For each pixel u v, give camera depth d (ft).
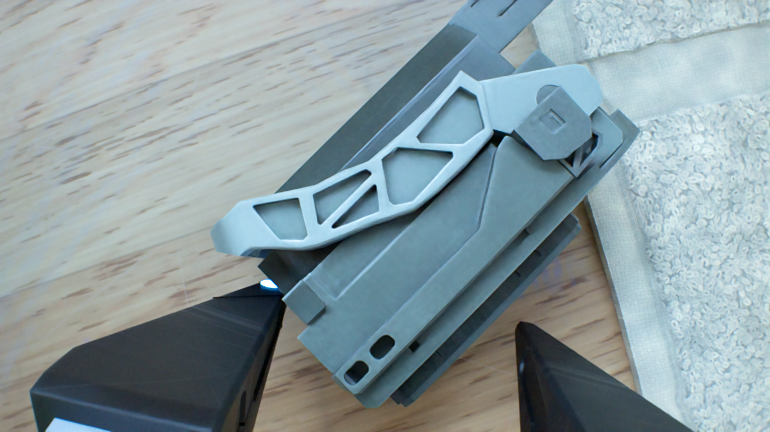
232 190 0.484
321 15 0.493
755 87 0.482
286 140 0.487
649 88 0.480
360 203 0.359
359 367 0.357
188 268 0.480
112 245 0.480
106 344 0.275
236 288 0.480
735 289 0.472
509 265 0.355
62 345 0.475
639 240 0.473
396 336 0.337
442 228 0.358
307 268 0.374
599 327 0.481
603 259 0.479
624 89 0.480
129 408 0.232
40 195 0.482
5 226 0.480
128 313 0.477
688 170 0.477
